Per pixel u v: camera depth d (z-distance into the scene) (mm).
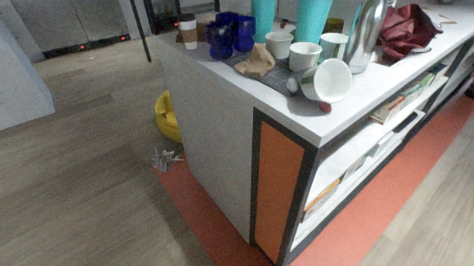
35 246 1152
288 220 679
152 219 1250
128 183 1444
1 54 1683
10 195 1397
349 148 810
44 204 1341
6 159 1640
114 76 2653
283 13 999
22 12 2727
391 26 701
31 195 1393
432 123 1830
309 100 521
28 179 1491
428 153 1577
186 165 1550
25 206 1334
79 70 2810
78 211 1299
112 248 1134
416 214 1232
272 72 632
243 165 767
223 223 1221
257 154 658
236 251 1108
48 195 1389
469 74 1988
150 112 2057
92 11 3140
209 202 1322
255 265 1057
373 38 546
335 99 464
